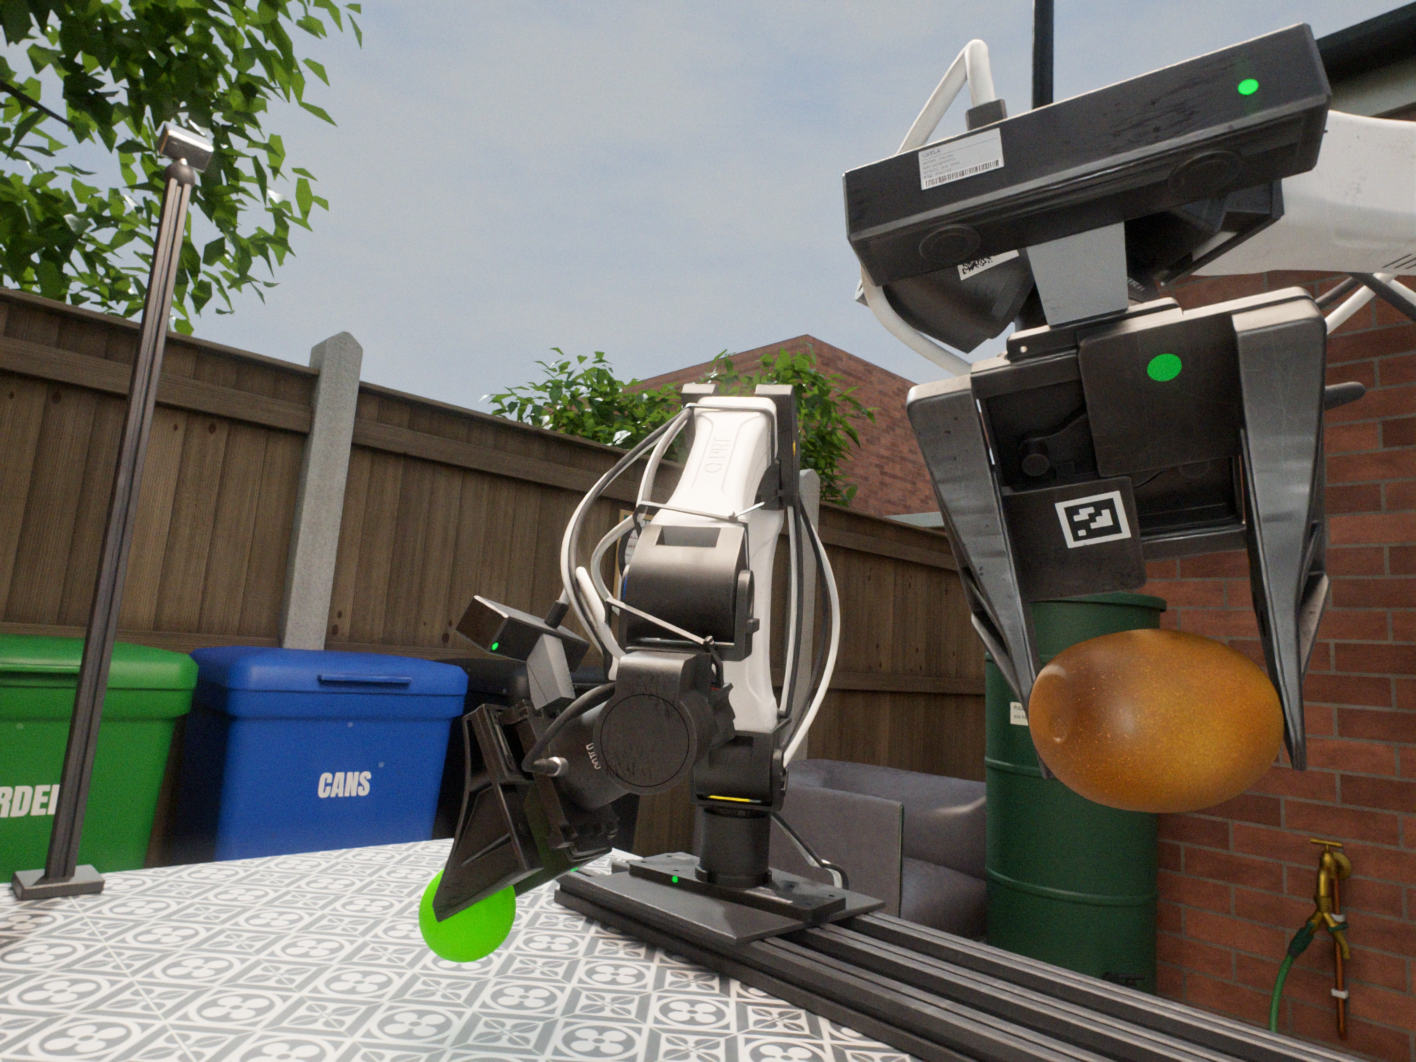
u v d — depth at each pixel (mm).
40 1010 548
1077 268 271
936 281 339
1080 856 1987
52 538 1956
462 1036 552
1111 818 1992
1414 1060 1884
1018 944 2034
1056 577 320
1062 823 2009
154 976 612
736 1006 629
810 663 3569
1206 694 224
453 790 2141
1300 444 244
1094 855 1982
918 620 4239
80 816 796
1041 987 647
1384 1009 1932
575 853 530
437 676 1874
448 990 622
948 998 631
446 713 1887
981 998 609
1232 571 2281
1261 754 229
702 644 515
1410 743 1971
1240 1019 2119
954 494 282
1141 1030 556
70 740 798
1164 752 219
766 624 786
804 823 2475
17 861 1407
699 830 2701
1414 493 2035
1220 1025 573
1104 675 229
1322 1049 546
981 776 4519
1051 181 245
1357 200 362
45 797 1432
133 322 2048
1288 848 2103
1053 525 307
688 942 723
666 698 467
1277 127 226
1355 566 2094
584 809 551
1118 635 243
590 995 631
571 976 665
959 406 273
